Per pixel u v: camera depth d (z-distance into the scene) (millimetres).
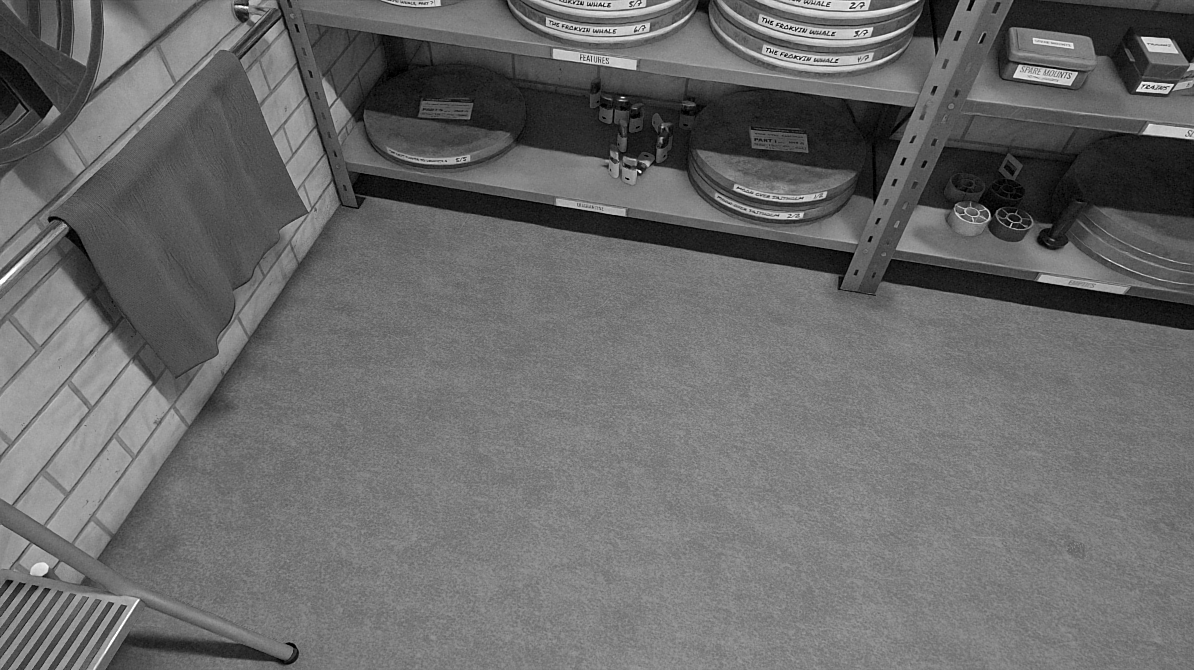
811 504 1371
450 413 1480
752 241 1816
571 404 1499
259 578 1263
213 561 1281
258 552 1292
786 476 1406
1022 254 1601
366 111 1804
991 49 1435
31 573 1029
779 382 1546
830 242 1627
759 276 1741
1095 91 1347
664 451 1435
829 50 1324
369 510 1344
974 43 1252
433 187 1920
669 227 1843
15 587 1017
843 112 1847
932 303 1697
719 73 1388
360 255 1757
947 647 1217
